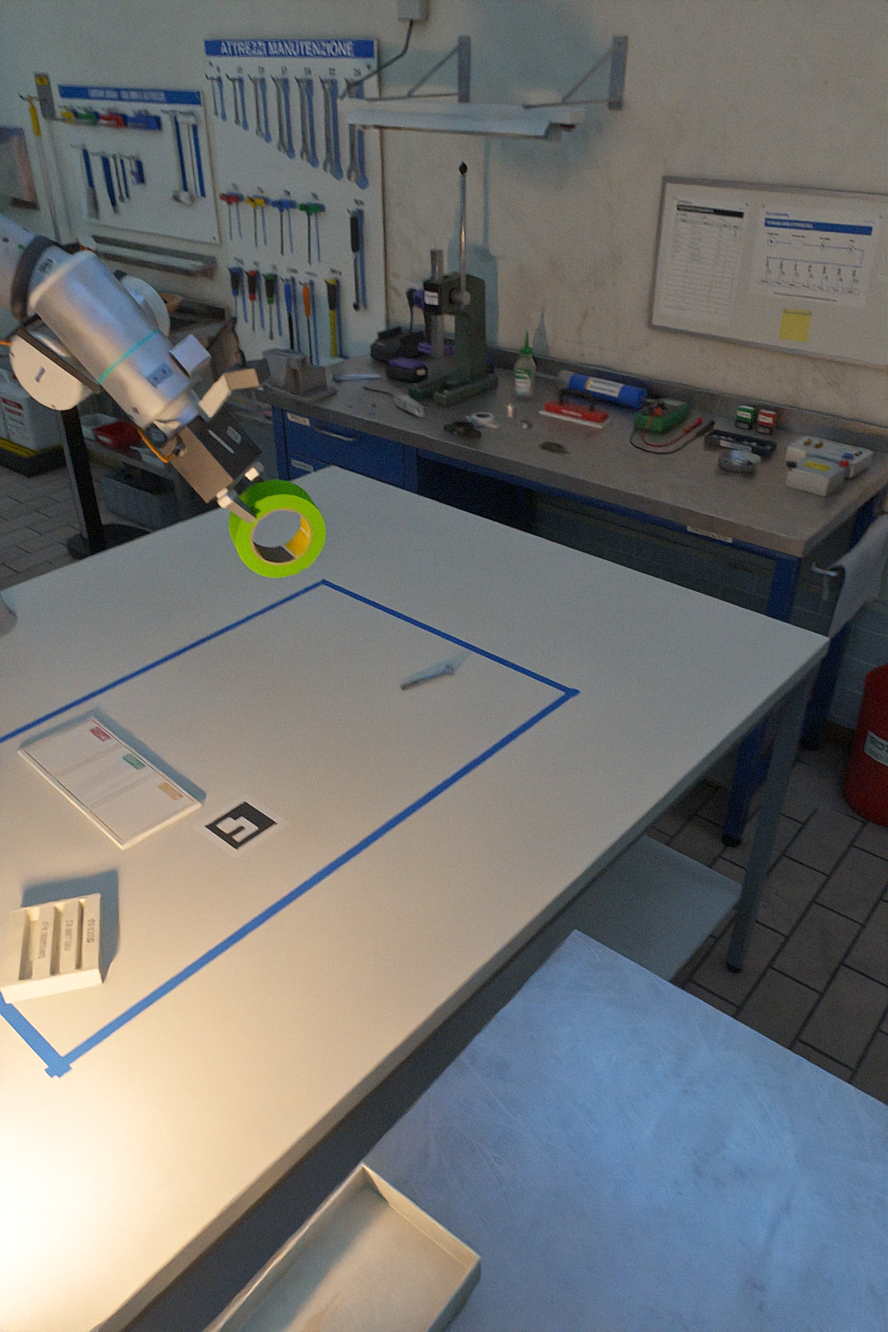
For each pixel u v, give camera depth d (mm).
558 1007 1121
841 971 2228
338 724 1549
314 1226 889
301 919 1207
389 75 2942
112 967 1145
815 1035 2085
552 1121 1003
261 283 3630
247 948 1169
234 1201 918
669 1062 1061
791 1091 1031
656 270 2658
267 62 3181
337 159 3168
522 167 2795
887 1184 948
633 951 1985
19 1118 985
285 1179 996
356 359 3196
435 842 1322
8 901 1233
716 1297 863
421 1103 1021
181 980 1129
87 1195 920
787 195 2373
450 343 3192
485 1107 1017
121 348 1147
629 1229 912
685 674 1669
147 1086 1015
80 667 1691
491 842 1322
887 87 2162
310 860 1293
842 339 2433
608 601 1885
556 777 1437
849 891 2436
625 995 1135
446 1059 1776
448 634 1781
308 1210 1548
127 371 1156
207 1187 926
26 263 1255
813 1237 906
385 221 3180
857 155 2254
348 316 3426
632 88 2509
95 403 4570
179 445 1184
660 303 2693
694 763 1464
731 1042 1082
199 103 3459
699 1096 1027
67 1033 1070
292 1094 1007
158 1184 928
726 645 1748
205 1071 1030
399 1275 875
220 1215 908
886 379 2419
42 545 4108
